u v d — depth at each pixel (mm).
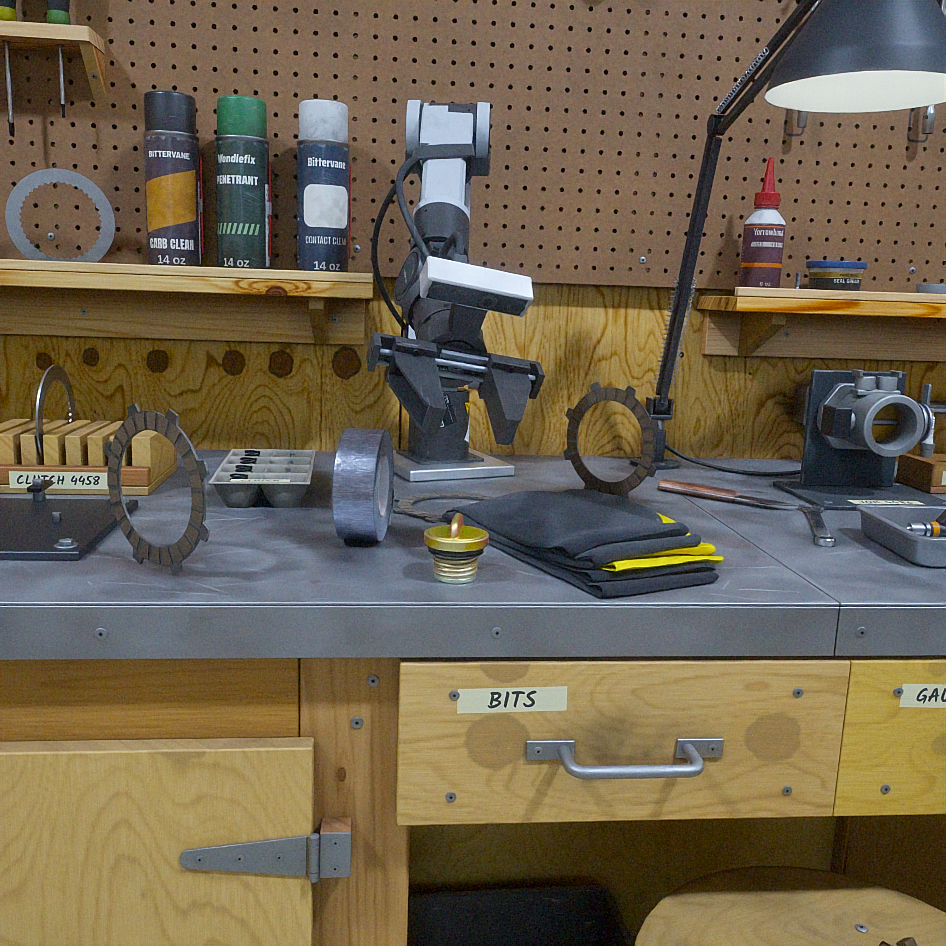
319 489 1043
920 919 773
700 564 757
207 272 1088
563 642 695
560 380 1306
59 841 687
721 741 721
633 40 1202
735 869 832
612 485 1041
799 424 1353
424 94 1190
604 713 709
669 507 1016
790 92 793
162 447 1043
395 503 988
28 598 658
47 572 717
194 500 692
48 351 1231
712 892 797
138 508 927
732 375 1328
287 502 945
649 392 1321
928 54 662
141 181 1178
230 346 1253
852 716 730
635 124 1223
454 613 683
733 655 711
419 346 737
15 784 675
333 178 1116
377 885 742
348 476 785
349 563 768
